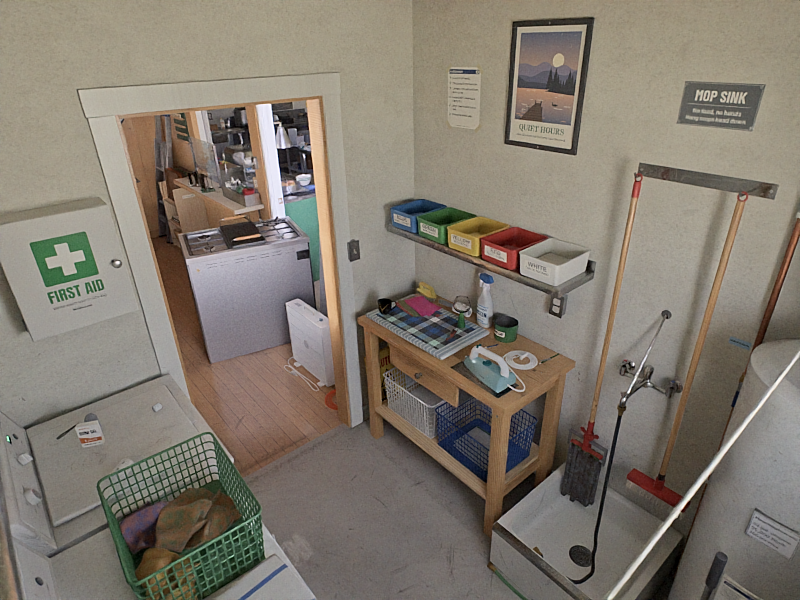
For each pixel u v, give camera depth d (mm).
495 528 2309
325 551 2497
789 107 1526
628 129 1913
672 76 1743
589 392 2442
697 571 1724
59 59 1712
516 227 2447
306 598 1307
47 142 1766
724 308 1848
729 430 1568
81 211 1789
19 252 1711
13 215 1736
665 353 2079
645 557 2354
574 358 2447
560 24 1972
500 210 2515
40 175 1784
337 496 2796
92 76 1787
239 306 3888
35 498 1564
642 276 2052
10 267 1708
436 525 2617
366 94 2542
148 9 1828
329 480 2899
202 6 1938
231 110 9140
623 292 2139
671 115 1783
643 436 2284
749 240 1718
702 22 1628
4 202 1743
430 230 2562
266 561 1401
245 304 3904
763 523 1440
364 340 3102
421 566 2416
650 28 1749
